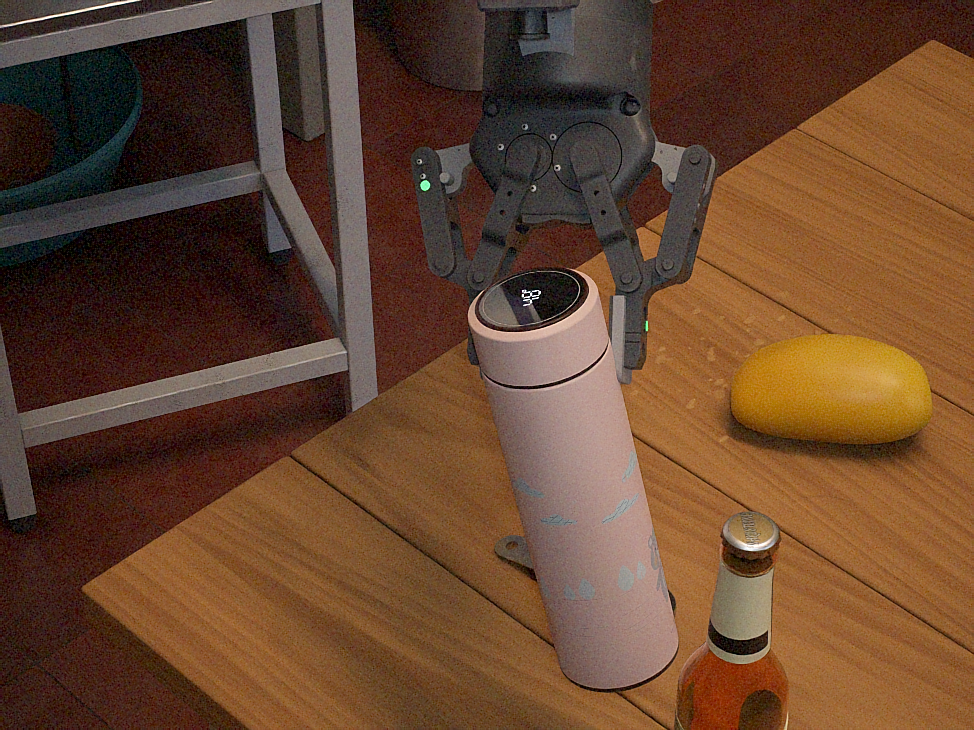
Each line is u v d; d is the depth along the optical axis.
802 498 1.354
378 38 3.104
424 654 1.271
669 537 1.333
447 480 1.371
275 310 2.691
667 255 1.053
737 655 1.042
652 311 1.481
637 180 1.076
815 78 3.014
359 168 2.291
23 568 2.394
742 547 1.004
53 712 2.251
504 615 1.291
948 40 3.075
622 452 1.064
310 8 2.822
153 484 2.482
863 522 1.339
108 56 2.867
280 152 2.654
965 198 1.562
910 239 1.530
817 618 1.285
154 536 2.424
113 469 2.500
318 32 2.207
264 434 2.536
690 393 1.423
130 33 2.117
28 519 2.423
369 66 3.056
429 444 1.394
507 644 1.275
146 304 2.704
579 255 2.755
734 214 1.554
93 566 2.394
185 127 2.963
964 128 1.621
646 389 1.427
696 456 1.382
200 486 2.478
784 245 1.528
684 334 1.464
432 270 1.080
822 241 1.531
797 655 1.265
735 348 1.453
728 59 3.052
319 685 1.256
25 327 2.678
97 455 2.517
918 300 1.484
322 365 2.429
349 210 2.318
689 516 1.345
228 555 1.329
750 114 2.958
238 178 2.658
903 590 1.299
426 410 1.417
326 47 2.194
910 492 1.356
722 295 1.492
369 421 1.410
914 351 1.448
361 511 1.353
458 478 1.372
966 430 1.394
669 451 1.386
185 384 2.395
